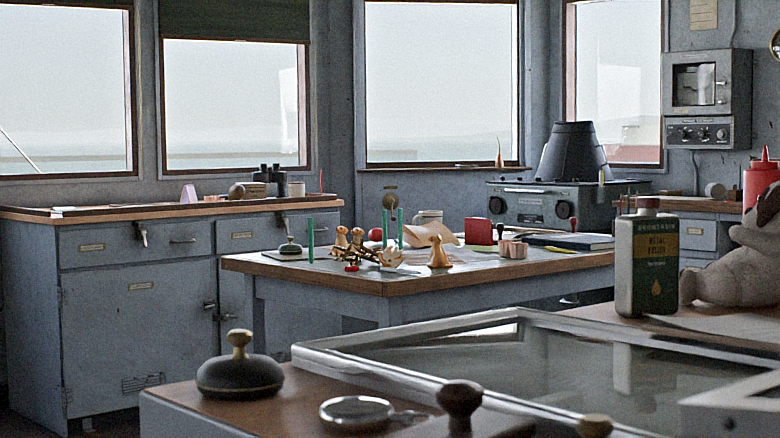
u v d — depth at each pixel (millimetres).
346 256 2773
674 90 4812
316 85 5345
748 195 1349
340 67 5389
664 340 937
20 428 4244
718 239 4352
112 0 4699
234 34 5043
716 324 972
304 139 5339
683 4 4932
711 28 4823
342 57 5387
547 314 1064
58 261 4056
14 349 4465
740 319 1033
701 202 4373
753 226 1191
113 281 4200
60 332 4078
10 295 4457
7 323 4508
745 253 1194
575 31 5529
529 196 4957
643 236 1128
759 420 446
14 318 4439
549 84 5602
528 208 4967
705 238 4380
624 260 1135
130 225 4255
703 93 4742
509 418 671
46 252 4116
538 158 5629
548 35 5577
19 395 4458
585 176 4969
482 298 2745
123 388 4251
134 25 4785
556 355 900
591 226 4798
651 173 5139
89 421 4221
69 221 4056
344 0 5363
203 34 4955
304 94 5312
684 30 4938
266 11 5129
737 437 455
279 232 4736
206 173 5038
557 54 5545
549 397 780
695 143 4750
